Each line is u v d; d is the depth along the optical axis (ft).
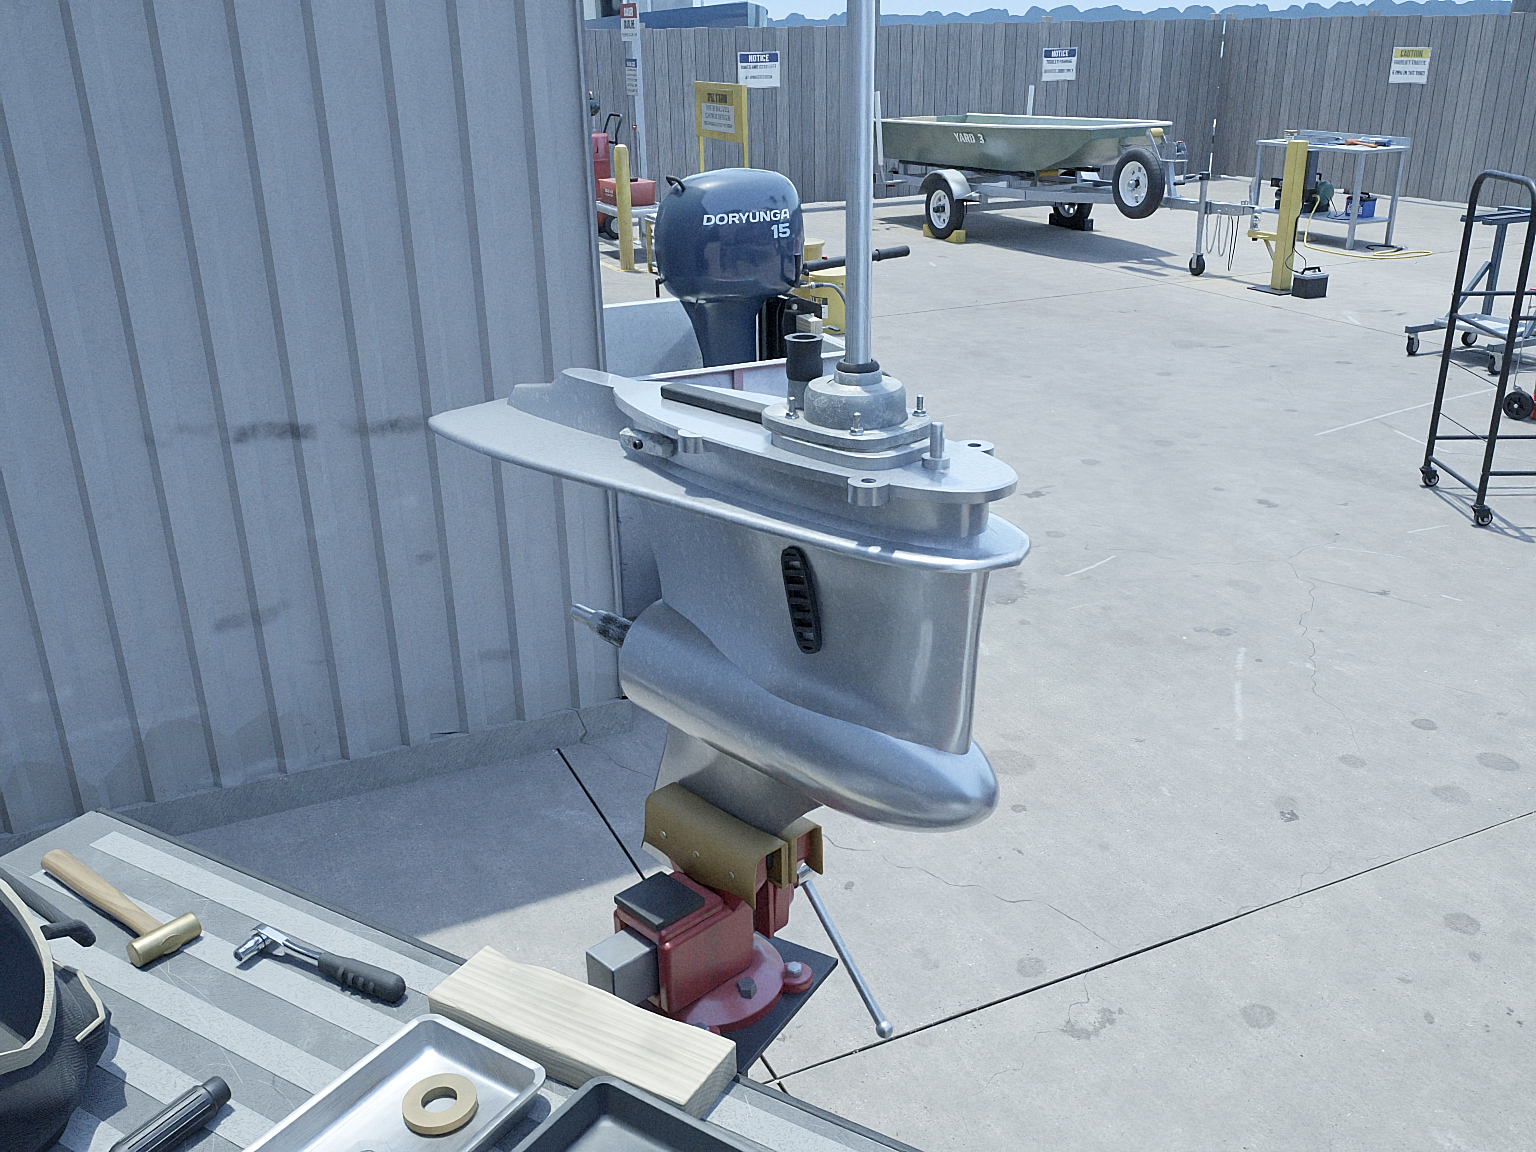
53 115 8.954
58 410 9.556
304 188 9.753
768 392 13.743
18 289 9.203
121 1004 4.497
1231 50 52.300
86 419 9.586
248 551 10.379
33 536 9.695
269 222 9.663
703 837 4.705
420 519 10.945
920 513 3.618
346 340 10.231
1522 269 15.752
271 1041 4.314
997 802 3.885
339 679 11.032
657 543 4.673
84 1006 4.024
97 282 9.391
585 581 11.710
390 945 4.764
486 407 5.027
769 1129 3.934
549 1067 4.132
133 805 10.698
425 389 10.569
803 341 3.856
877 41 46.531
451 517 10.976
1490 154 43.236
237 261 9.726
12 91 8.753
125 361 9.633
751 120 45.556
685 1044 4.095
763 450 3.835
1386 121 46.524
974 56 48.277
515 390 5.006
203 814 10.911
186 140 9.268
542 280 10.671
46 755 10.315
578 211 10.653
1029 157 37.133
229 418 9.993
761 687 4.241
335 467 10.515
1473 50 43.140
